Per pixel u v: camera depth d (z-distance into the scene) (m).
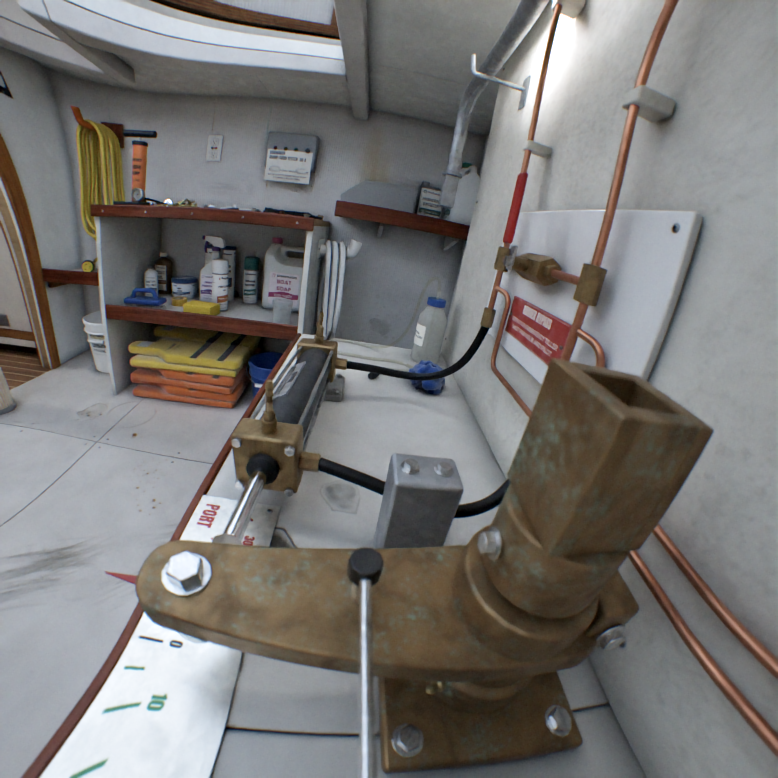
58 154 1.097
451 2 0.499
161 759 0.149
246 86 1.025
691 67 0.205
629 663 0.205
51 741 0.150
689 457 0.118
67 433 0.944
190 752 0.153
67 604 0.517
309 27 0.745
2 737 0.380
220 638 0.146
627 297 0.269
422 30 0.601
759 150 0.160
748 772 0.136
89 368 1.351
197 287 1.481
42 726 0.389
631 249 0.264
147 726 0.158
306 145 1.221
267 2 0.722
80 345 1.450
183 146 1.199
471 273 0.778
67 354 1.361
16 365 1.222
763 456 0.149
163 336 1.415
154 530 0.744
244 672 0.204
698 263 0.205
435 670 0.150
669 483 0.124
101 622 0.510
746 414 0.163
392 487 0.275
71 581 0.556
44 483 0.745
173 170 1.238
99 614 0.520
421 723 0.185
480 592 0.167
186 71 0.899
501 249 0.497
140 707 0.164
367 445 0.509
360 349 0.882
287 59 0.775
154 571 0.160
